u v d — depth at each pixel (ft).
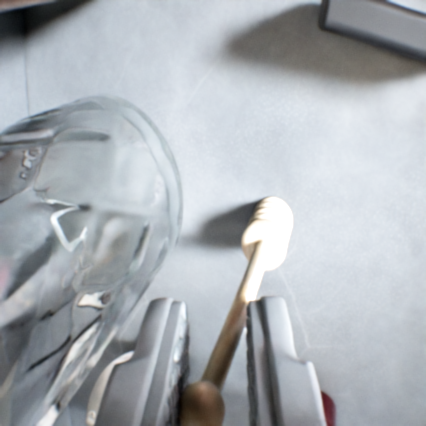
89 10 0.582
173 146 0.611
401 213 0.520
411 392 0.606
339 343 0.624
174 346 0.281
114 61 0.597
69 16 0.598
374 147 0.505
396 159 0.499
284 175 0.564
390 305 0.570
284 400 0.218
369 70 0.475
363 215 0.541
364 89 0.485
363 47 0.468
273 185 0.575
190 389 0.288
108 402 0.223
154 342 0.280
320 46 0.487
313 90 0.510
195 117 0.582
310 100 0.515
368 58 0.470
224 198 0.610
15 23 0.610
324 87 0.503
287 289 0.624
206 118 0.577
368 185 0.524
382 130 0.494
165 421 0.232
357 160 0.519
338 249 0.571
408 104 0.470
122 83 0.605
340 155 0.525
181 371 0.298
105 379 0.732
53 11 0.605
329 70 0.493
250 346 0.279
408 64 0.454
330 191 0.547
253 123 0.554
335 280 0.589
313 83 0.506
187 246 0.664
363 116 0.497
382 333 0.590
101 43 0.595
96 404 0.723
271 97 0.533
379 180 0.517
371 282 0.569
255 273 0.447
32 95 0.677
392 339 0.587
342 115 0.507
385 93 0.477
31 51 0.647
